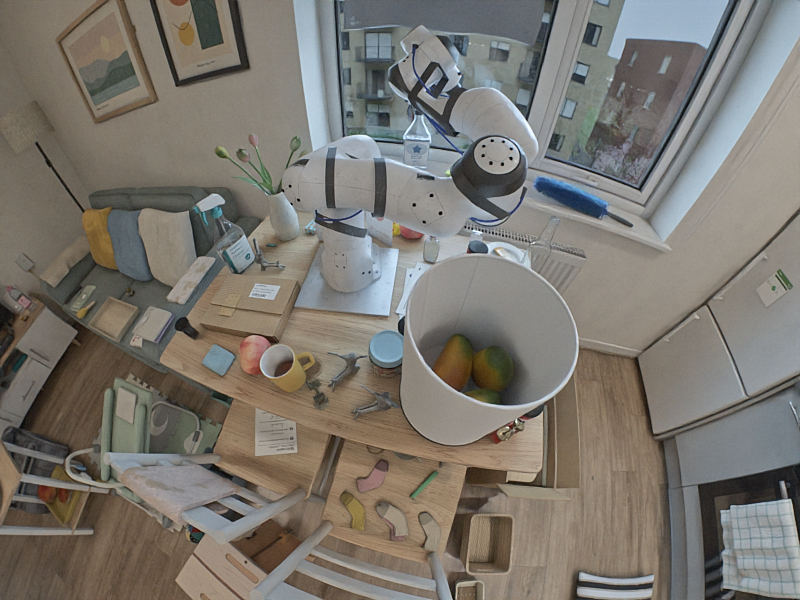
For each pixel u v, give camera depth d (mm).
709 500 626
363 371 612
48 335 1006
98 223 1012
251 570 557
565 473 729
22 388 805
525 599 724
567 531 894
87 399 1083
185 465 471
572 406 833
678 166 698
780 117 294
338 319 696
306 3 544
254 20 538
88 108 740
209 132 901
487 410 269
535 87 712
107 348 1323
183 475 420
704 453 771
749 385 607
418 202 415
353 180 438
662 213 833
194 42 573
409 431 532
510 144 331
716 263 779
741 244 659
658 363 1214
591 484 1019
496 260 404
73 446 890
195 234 1045
